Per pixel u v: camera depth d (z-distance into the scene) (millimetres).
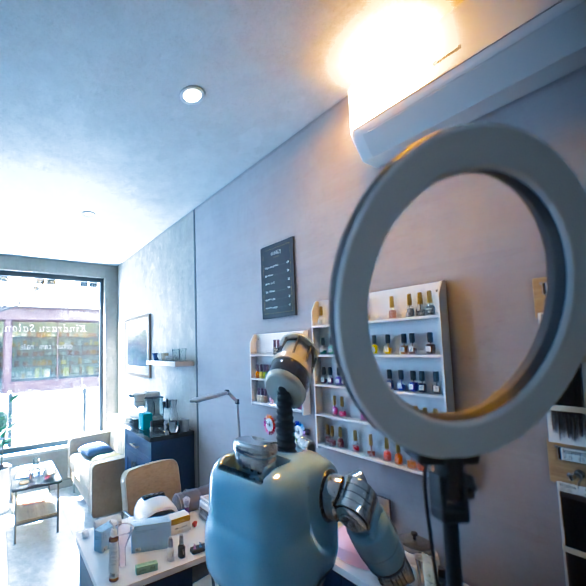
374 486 1638
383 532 923
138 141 2161
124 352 4845
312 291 1985
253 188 2471
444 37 1238
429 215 1450
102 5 1305
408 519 1500
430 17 1385
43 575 2854
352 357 445
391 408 456
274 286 2243
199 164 2448
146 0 1291
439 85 1260
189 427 3222
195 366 3147
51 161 2361
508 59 1104
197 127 2039
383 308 1604
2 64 1560
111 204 3078
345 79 1698
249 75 1659
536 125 1163
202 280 3069
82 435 4633
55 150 2234
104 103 1822
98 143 2171
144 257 4322
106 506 3470
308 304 2009
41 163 2383
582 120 1071
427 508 527
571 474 998
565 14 981
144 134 2093
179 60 1563
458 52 1199
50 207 3107
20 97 1764
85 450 4253
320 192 1949
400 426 459
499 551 1228
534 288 1146
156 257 3988
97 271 5148
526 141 416
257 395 2319
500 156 417
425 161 415
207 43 1479
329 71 1646
